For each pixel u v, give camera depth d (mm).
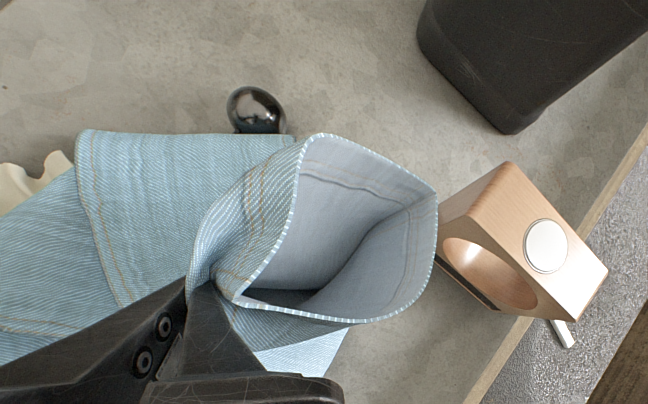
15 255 171
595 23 205
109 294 192
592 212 549
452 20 253
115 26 216
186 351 78
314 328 132
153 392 52
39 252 177
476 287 306
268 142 218
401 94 291
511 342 510
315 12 260
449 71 292
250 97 220
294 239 141
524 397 1304
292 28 255
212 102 240
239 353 81
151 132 228
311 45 261
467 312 337
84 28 211
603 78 377
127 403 80
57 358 69
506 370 1258
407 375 318
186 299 104
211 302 99
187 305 104
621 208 1411
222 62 240
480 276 305
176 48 229
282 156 98
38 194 181
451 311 330
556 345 1342
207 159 208
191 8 230
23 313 166
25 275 171
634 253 1467
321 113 268
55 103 209
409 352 317
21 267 171
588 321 1398
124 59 219
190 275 102
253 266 98
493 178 201
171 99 231
